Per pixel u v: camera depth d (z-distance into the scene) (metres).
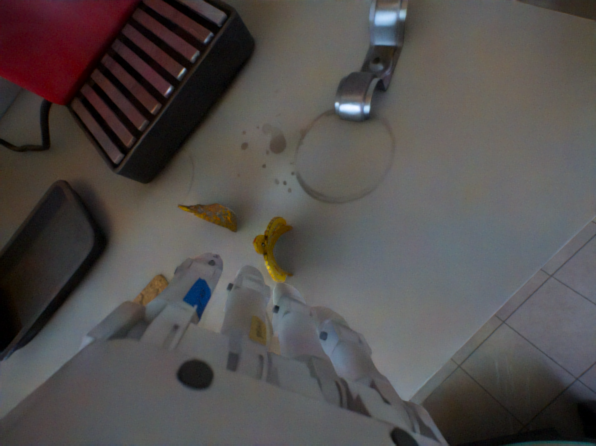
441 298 0.148
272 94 0.220
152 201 0.248
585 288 0.798
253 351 0.062
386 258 0.163
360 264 0.168
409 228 0.162
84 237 0.270
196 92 0.215
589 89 0.143
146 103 0.209
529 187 0.143
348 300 0.167
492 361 0.841
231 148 0.225
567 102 0.145
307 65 0.213
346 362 0.085
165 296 0.069
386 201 0.170
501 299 0.139
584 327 0.783
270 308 0.185
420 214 0.161
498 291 0.140
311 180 0.192
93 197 0.282
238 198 0.212
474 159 0.156
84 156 0.303
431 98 0.172
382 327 0.157
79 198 0.277
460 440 0.834
